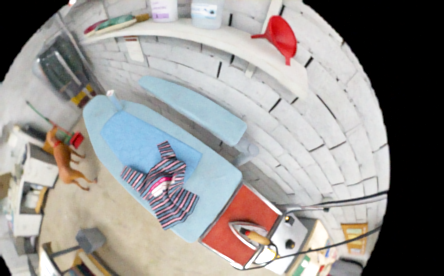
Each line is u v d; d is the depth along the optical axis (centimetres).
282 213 55.9
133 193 55.2
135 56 52.2
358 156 11.5
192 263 125.7
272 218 53.0
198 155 58.9
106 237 131.8
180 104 46.4
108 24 15.9
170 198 49.8
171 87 48.9
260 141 55.5
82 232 101.2
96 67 93.5
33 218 99.0
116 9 16.1
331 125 18.9
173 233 135.0
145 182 55.8
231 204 55.4
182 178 48.9
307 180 45.5
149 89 49.7
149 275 120.7
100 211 139.8
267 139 50.7
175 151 59.4
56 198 141.8
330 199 33.6
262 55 12.7
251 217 53.7
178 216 49.7
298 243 47.7
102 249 127.2
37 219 110.9
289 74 11.8
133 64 61.9
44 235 120.9
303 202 59.8
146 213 140.3
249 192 56.4
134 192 55.3
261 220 53.1
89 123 65.3
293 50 10.2
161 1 9.6
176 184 50.1
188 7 15.4
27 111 59.0
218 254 49.8
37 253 99.9
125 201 143.4
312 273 39.6
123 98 139.9
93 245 100.3
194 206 51.3
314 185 42.6
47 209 135.8
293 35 7.2
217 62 34.4
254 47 13.5
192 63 41.2
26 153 73.6
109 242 130.3
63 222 132.7
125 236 133.2
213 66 37.2
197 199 53.4
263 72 26.6
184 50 36.3
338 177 25.4
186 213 52.8
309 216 62.5
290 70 12.3
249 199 55.7
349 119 10.6
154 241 132.5
